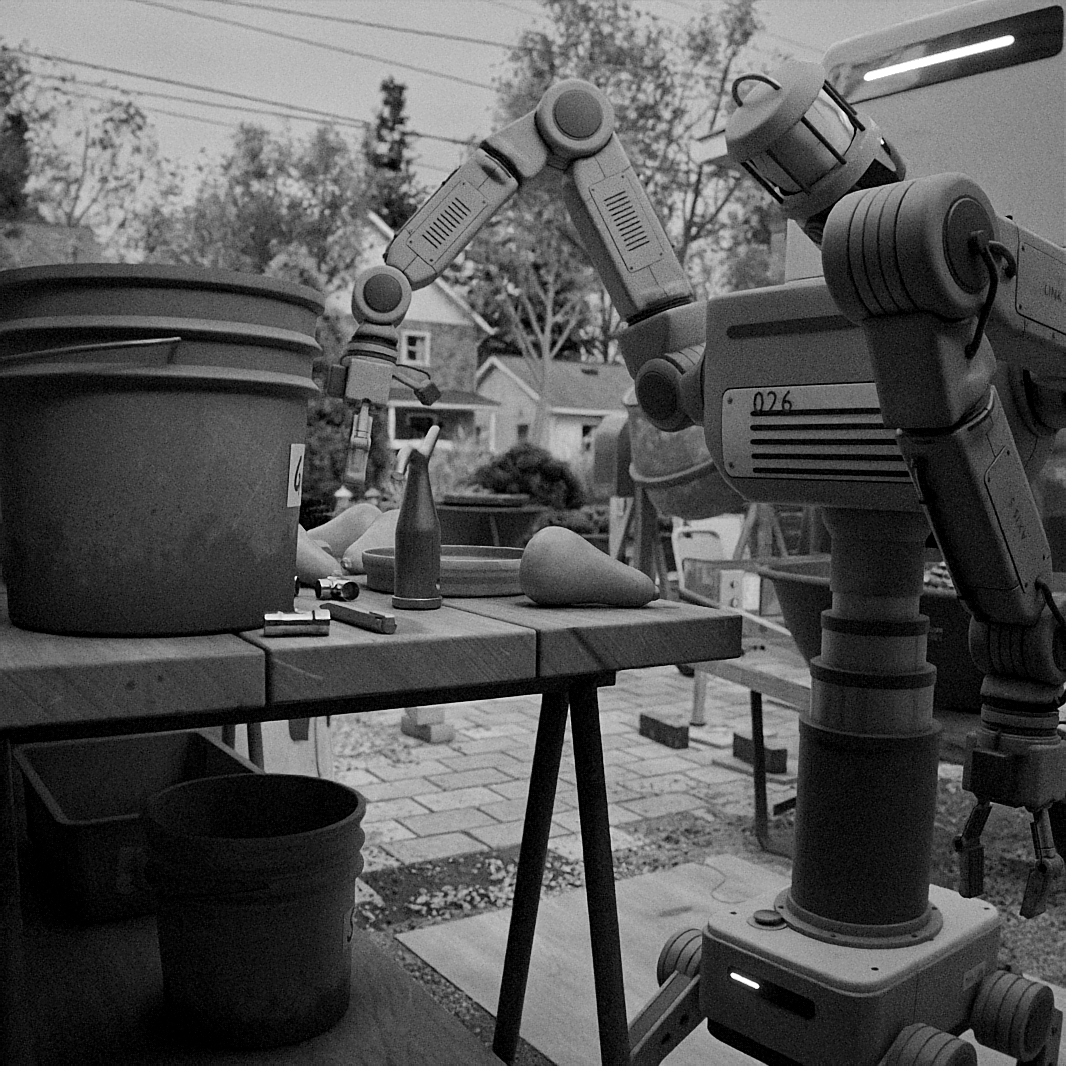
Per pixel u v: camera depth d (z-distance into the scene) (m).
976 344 0.739
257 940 1.087
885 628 1.158
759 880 2.414
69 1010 1.156
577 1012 1.793
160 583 0.700
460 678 0.760
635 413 4.171
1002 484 0.784
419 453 0.876
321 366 10.099
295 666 0.694
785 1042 1.120
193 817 1.257
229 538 0.724
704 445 4.063
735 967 1.173
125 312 0.672
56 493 0.689
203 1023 1.100
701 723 3.854
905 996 1.095
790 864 2.523
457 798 3.018
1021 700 0.846
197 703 0.654
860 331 1.104
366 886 2.352
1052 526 5.222
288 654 0.691
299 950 1.109
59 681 0.609
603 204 1.355
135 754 1.806
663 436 4.102
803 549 5.073
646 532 4.641
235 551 0.729
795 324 1.166
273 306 0.730
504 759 3.447
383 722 3.878
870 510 1.154
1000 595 0.815
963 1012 1.185
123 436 0.683
